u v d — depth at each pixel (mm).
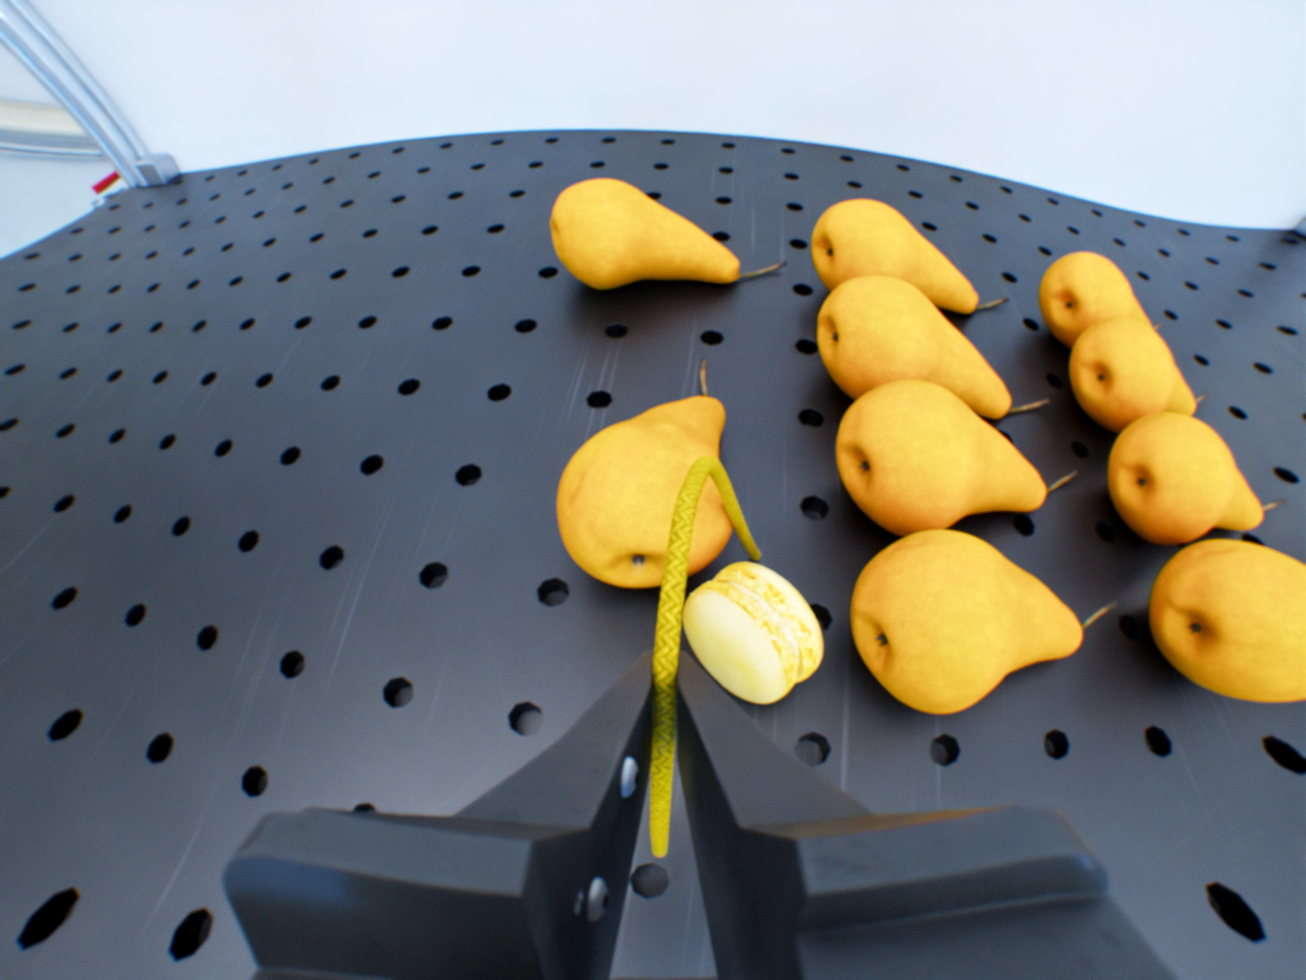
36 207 939
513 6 415
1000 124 435
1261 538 242
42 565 242
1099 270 281
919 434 209
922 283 317
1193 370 322
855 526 256
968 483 211
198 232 450
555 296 353
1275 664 161
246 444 289
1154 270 398
